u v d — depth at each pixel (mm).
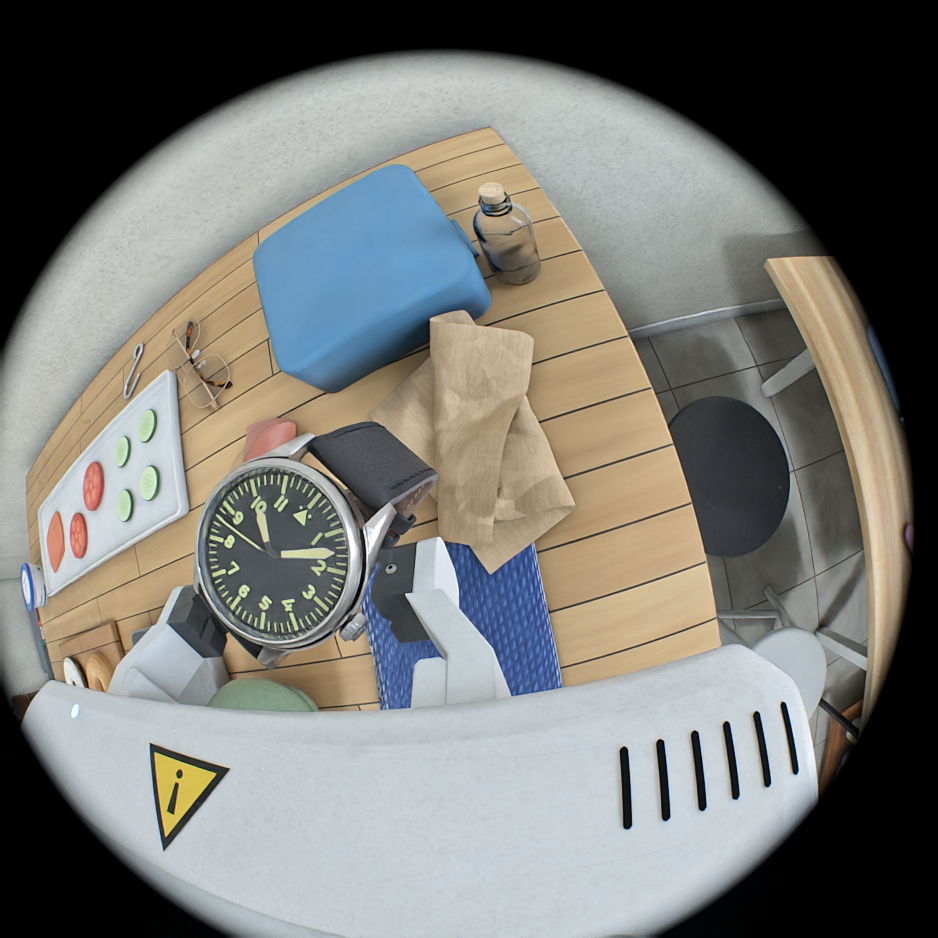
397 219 255
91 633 452
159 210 284
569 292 282
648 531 270
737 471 629
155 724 64
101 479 439
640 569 271
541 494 274
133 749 60
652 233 570
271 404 356
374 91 235
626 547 274
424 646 307
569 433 285
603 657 278
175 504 391
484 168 299
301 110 234
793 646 580
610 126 309
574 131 325
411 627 96
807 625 914
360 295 261
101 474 440
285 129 254
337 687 337
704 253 635
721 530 638
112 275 334
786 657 585
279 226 364
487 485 271
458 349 274
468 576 295
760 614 818
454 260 243
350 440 88
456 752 51
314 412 342
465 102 272
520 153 369
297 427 347
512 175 292
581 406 282
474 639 73
